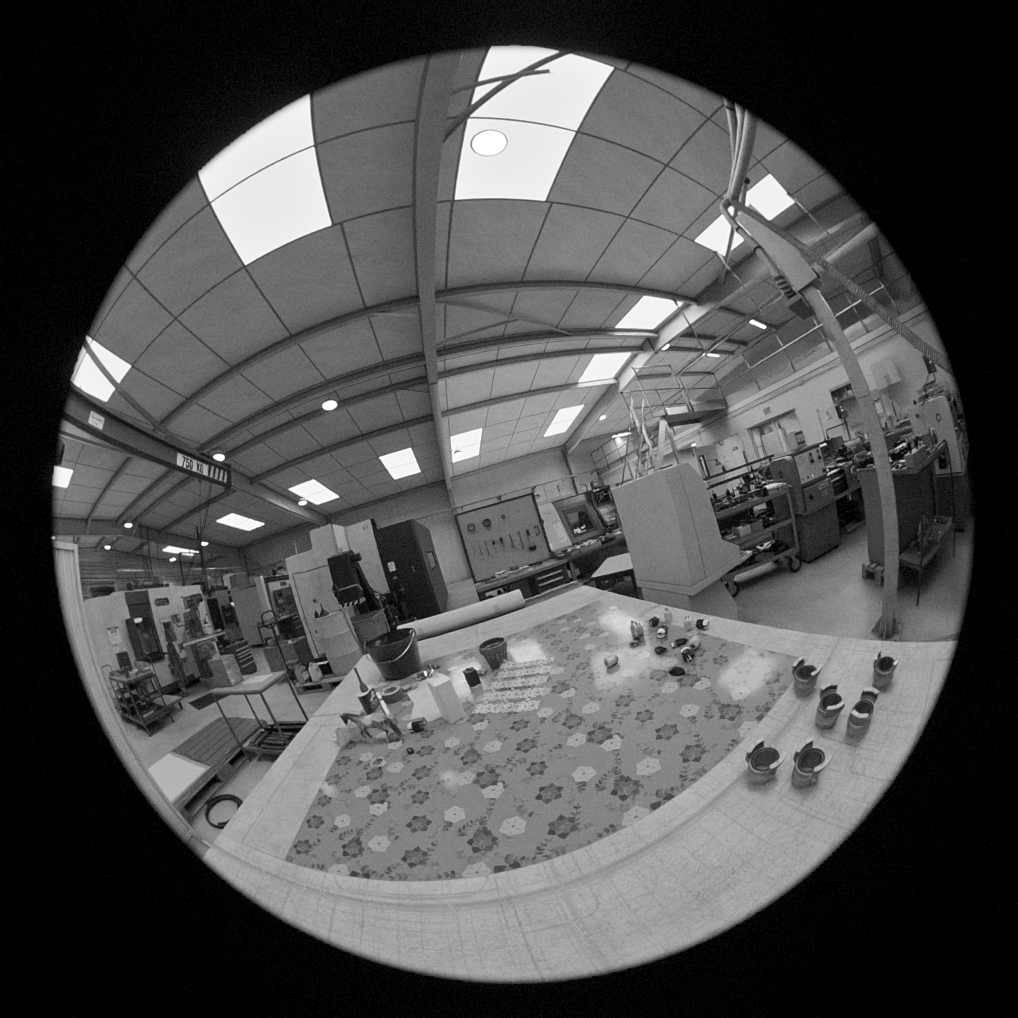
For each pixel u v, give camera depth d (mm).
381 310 3032
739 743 359
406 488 11967
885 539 591
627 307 4821
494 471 13477
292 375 3616
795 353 5488
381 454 8234
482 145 934
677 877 119
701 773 342
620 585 3445
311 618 4704
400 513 12416
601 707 748
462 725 842
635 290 4064
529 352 6022
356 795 468
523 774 543
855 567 1320
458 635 1991
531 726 758
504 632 1799
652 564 1812
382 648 1338
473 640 1797
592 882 176
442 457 8945
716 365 9239
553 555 4209
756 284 3540
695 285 3959
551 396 8556
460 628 2235
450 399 6836
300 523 10878
